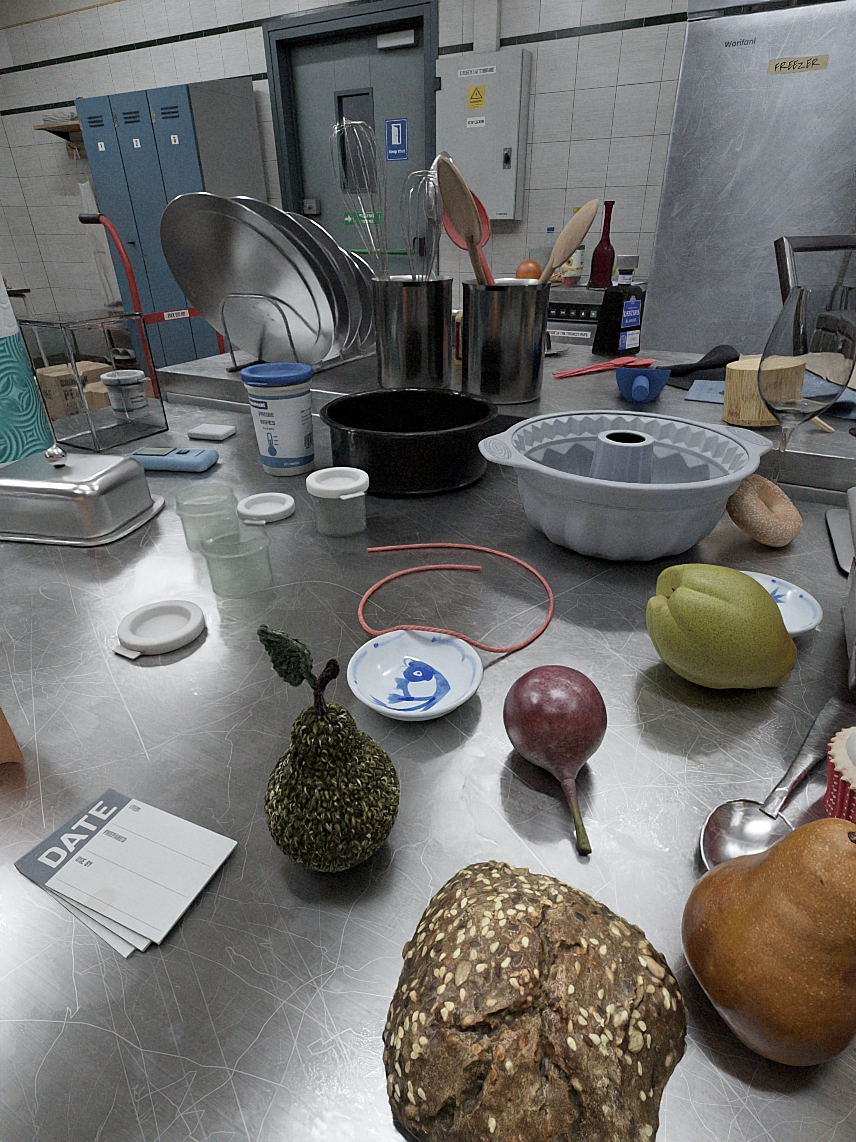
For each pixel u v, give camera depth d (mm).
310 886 298
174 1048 240
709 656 384
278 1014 250
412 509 693
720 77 2008
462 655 433
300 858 286
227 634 483
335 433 728
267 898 293
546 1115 200
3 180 4793
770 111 1987
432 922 255
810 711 402
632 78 2805
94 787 352
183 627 474
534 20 2881
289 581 555
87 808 334
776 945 209
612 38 2776
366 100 4920
